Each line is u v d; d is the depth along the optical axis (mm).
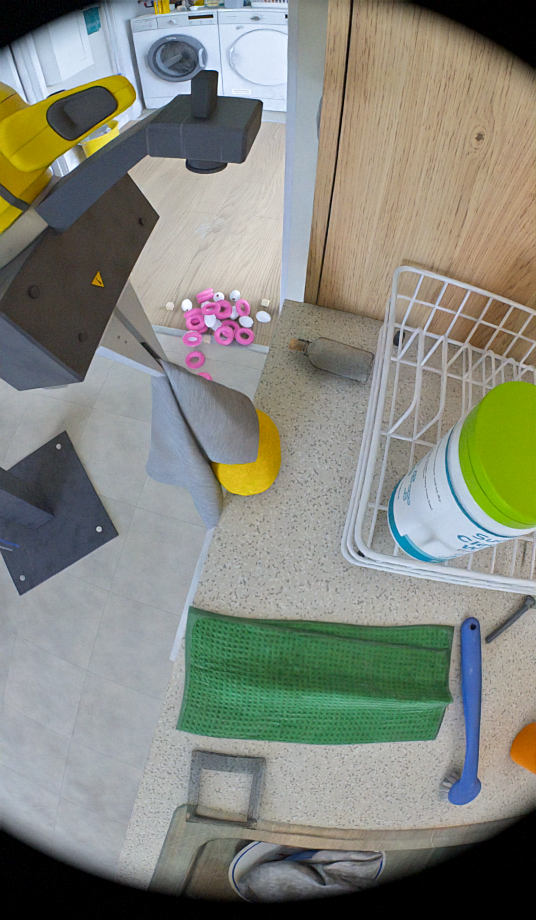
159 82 2291
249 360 1585
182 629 599
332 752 347
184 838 297
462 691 351
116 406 1527
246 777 337
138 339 278
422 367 488
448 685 362
